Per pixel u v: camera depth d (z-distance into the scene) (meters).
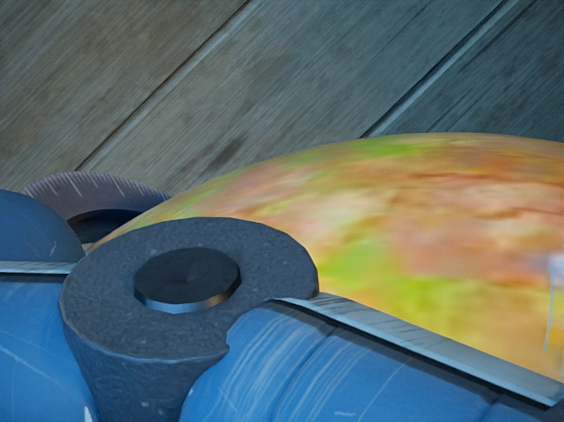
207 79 0.758
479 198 0.275
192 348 0.094
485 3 0.812
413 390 0.088
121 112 0.745
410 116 0.836
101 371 0.096
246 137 0.792
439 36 0.811
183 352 0.094
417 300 0.252
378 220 0.270
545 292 0.252
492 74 0.846
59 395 0.098
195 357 0.094
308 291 0.098
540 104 0.878
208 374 0.094
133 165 0.770
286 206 0.282
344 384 0.090
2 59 0.696
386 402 0.088
